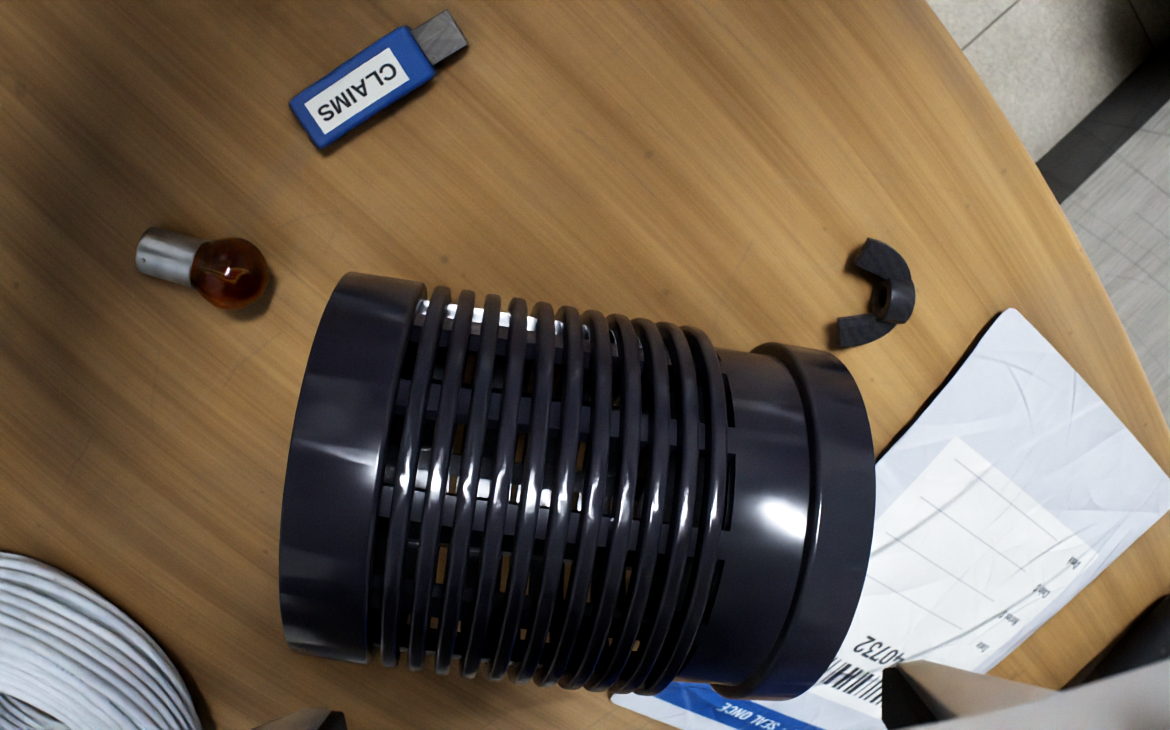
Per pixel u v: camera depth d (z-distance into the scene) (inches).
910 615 13.10
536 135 9.49
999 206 10.05
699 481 8.34
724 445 7.63
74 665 11.18
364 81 8.75
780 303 10.66
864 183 9.88
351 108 8.89
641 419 7.82
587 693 14.32
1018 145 9.65
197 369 10.82
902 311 10.06
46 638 11.14
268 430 11.34
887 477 11.76
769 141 9.60
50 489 11.79
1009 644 13.92
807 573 7.56
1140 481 12.30
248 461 11.59
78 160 9.24
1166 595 14.34
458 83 9.14
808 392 8.27
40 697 11.26
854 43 9.01
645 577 7.34
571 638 7.51
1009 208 10.06
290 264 10.14
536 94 9.25
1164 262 28.47
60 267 9.94
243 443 11.43
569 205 9.93
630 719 14.76
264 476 11.73
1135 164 32.92
